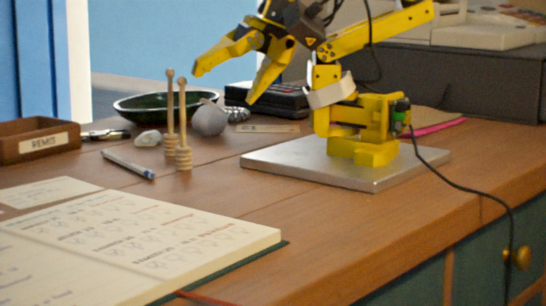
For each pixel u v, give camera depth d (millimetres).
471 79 1320
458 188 935
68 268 667
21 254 696
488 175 998
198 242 727
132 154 1086
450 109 1351
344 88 998
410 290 876
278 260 725
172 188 936
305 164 986
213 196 907
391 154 1005
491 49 1300
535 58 1252
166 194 913
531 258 1153
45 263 677
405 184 958
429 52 1356
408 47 1377
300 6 929
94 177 978
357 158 985
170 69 1057
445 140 1178
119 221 780
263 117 1324
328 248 754
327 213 853
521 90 1274
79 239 732
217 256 695
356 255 738
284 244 758
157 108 1327
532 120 1271
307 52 2077
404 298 868
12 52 2603
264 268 707
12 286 631
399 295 858
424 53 1361
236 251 711
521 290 1140
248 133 1211
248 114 1290
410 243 805
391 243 775
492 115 1309
